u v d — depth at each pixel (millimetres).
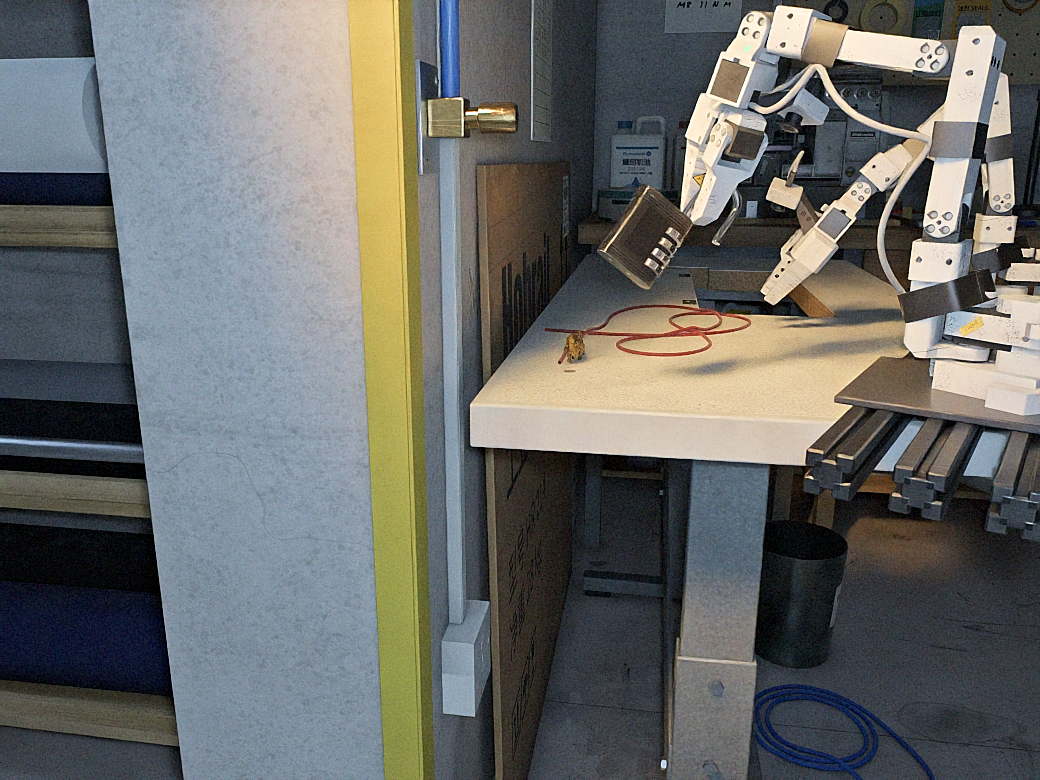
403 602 750
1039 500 466
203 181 682
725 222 755
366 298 681
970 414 585
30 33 1375
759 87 692
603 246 725
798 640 1638
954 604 1896
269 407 725
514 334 1132
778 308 2561
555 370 853
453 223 777
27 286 1498
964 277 619
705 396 761
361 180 656
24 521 1633
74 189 1064
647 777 1366
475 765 1079
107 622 1270
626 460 2274
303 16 635
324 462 730
